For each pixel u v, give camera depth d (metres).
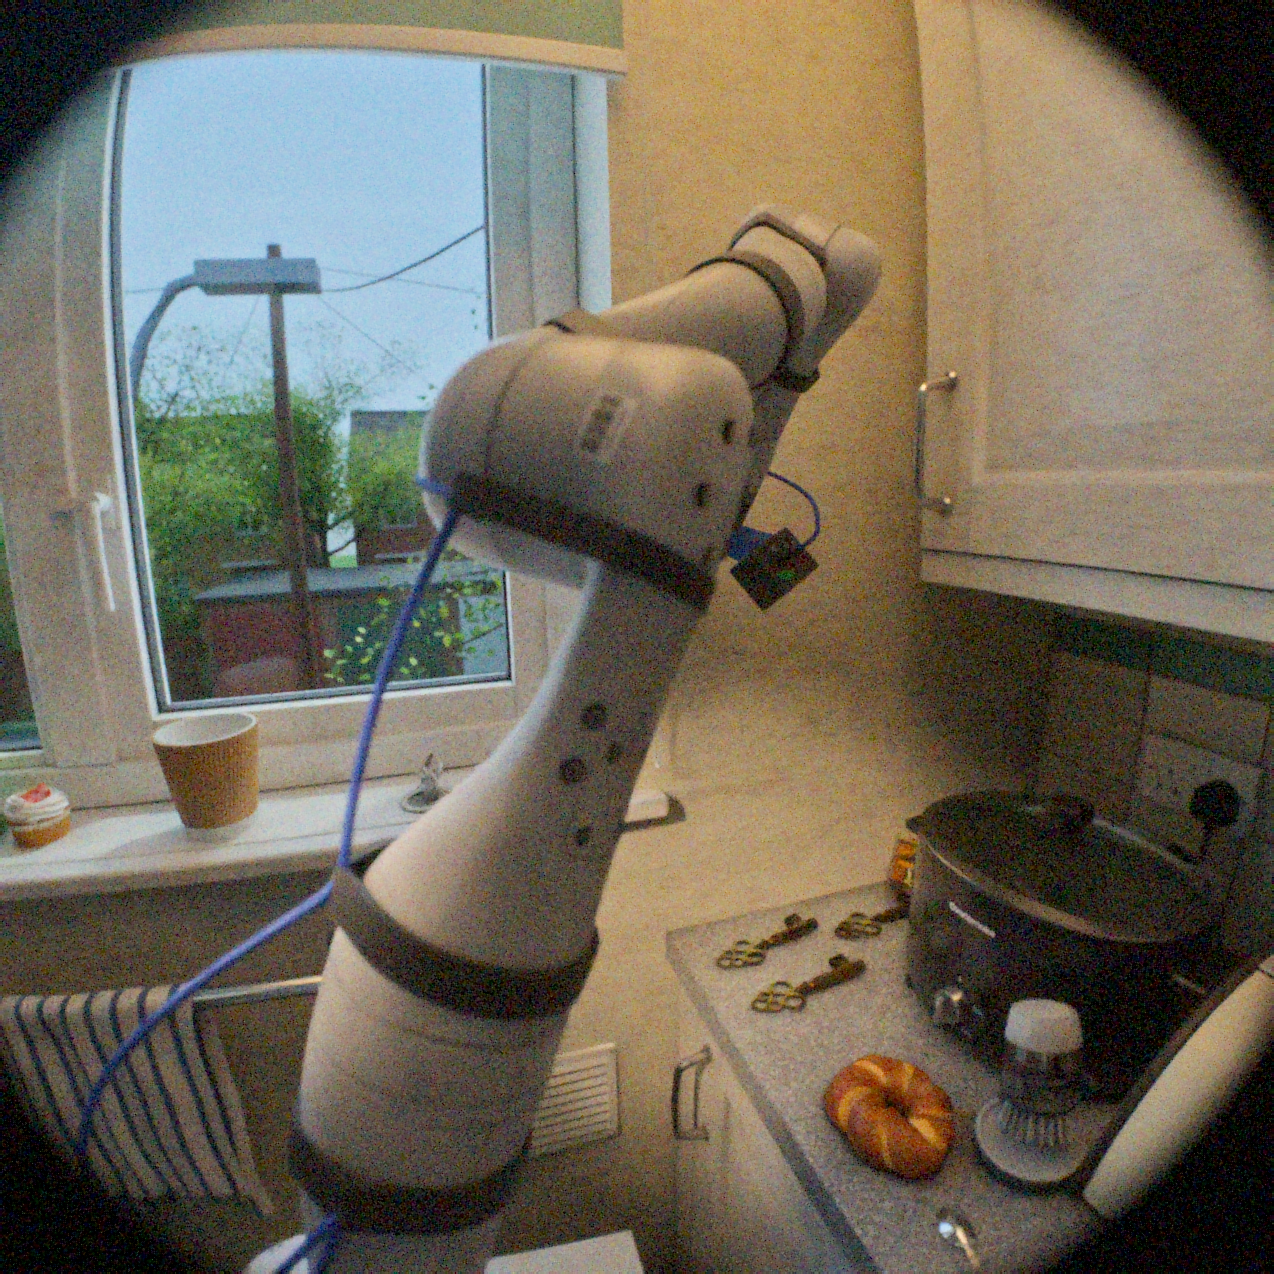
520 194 0.735
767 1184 0.610
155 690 0.738
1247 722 0.653
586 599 0.202
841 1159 0.493
